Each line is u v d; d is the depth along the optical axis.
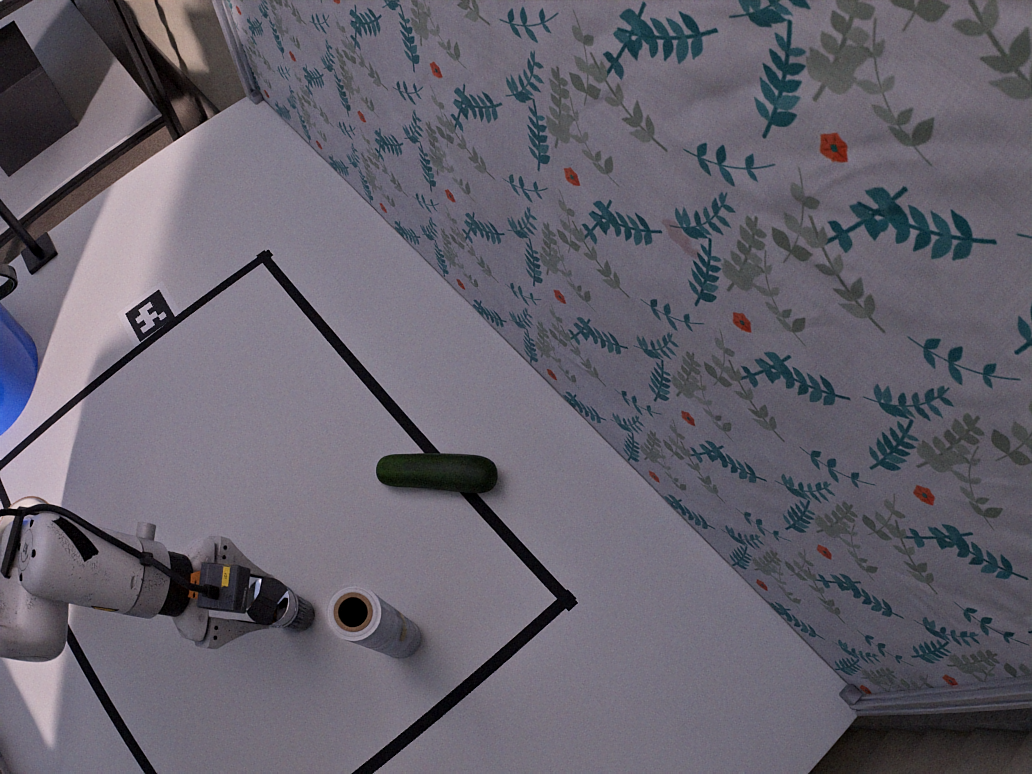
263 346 0.937
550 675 0.765
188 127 2.209
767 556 0.721
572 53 0.452
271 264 0.995
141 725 0.716
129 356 0.927
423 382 0.918
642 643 0.782
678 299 0.552
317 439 0.881
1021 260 0.283
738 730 0.738
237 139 1.106
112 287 0.978
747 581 0.810
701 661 0.773
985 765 0.607
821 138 0.340
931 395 0.389
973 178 0.279
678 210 0.479
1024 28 0.215
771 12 0.310
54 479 0.844
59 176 1.808
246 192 1.055
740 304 0.491
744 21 0.327
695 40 0.362
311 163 1.080
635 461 0.853
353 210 1.038
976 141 0.266
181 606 0.593
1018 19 0.215
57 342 0.936
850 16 0.277
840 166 0.342
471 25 0.521
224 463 0.864
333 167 1.071
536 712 0.747
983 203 0.283
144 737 0.710
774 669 0.768
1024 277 0.287
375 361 0.930
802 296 0.432
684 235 0.492
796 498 0.598
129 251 1.006
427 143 0.735
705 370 0.588
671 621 0.793
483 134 0.626
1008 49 0.226
